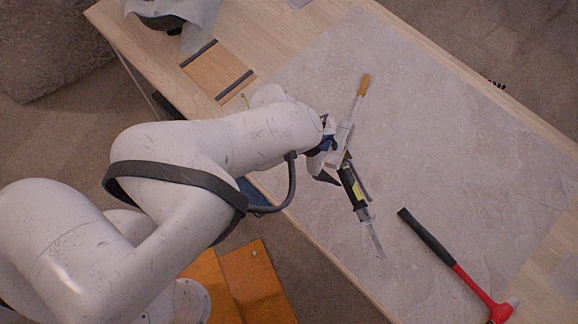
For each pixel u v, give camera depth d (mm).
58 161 1893
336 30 1213
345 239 959
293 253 1699
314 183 1018
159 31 1226
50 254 326
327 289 1638
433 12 2210
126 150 382
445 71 1146
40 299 392
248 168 511
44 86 1951
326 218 981
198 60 1167
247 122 511
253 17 1241
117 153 388
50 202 352
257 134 508
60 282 317
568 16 2182
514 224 965
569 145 1047
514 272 921
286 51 1186
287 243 1716
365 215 804
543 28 2152
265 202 1784
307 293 1633
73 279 316
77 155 1903
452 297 902
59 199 357
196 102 1122
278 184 1019
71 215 349
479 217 974
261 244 1705
